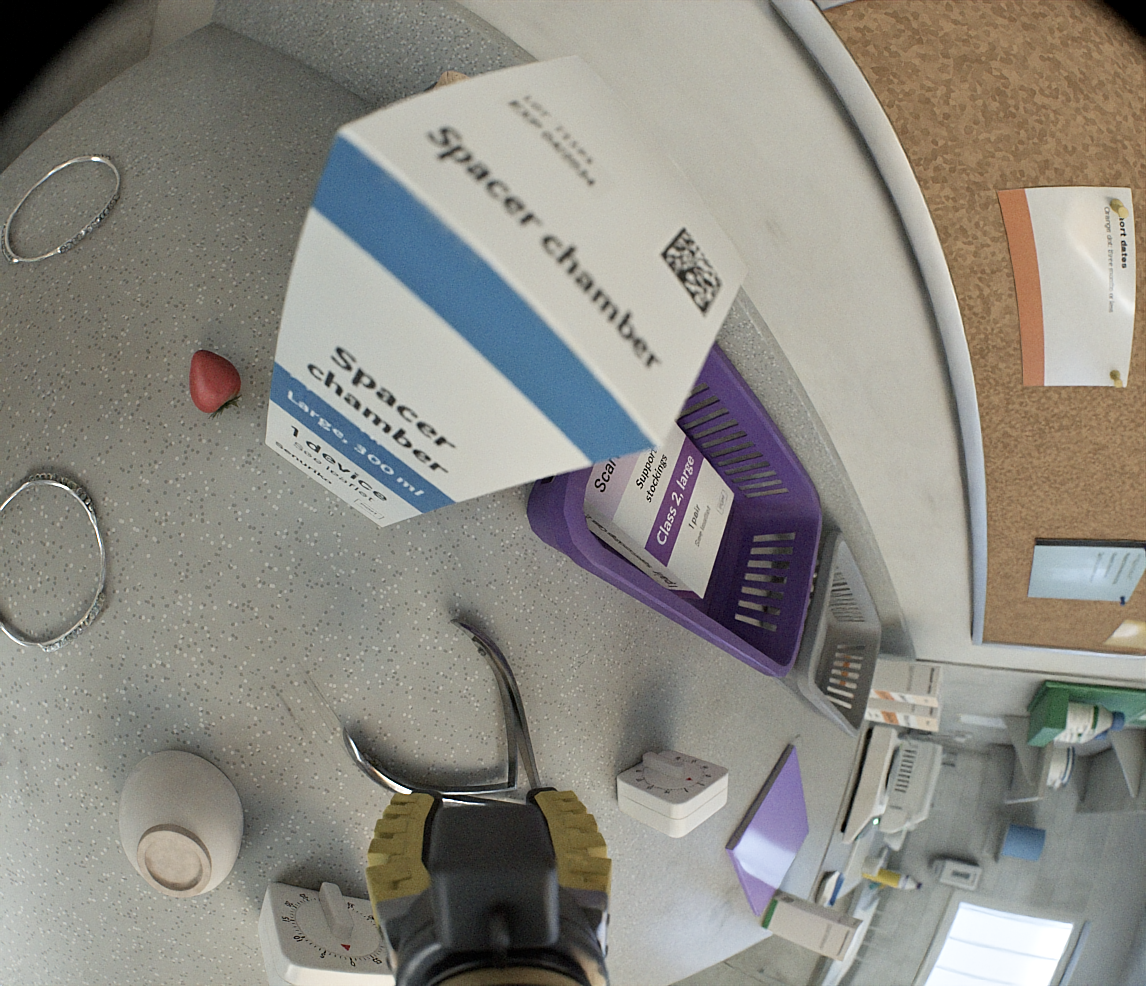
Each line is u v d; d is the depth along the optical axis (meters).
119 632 0.117
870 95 0.097
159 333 0.112
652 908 0.370
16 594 0.077
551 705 0.279
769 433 0.318
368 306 0.063
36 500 0.082
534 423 0.081
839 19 0.065
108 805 0.105
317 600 0.182
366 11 0.075
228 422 0.145
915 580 0.542
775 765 0.524
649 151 0.068
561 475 0.193
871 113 0.106
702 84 0.130
